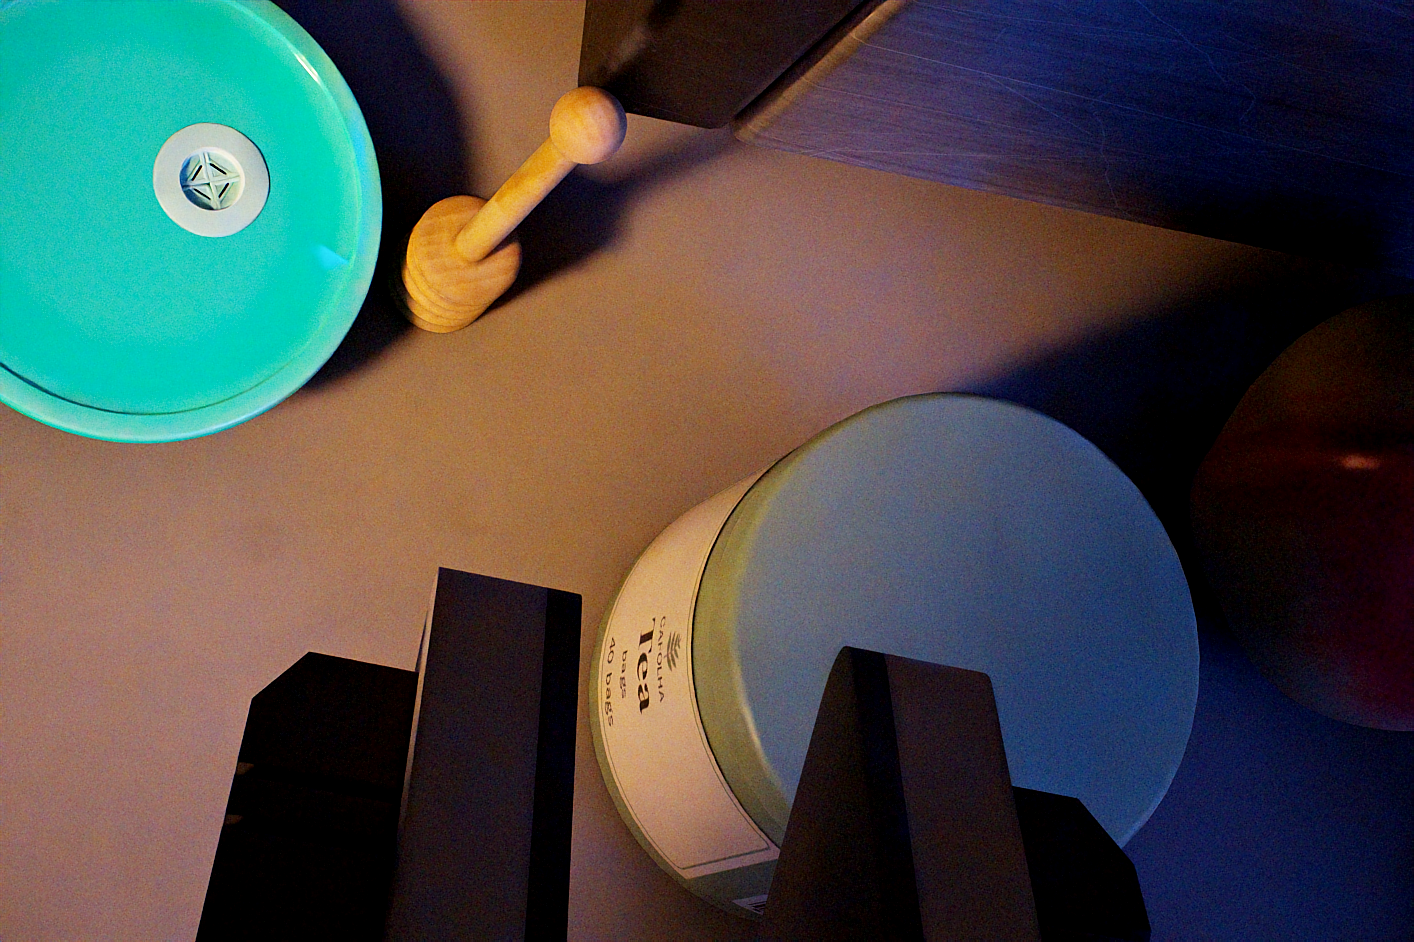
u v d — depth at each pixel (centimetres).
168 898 56.3
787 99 58.5
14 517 56.7
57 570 56.7
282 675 13.9
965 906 12.7
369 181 57.7
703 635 53.1
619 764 57.9
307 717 13.6
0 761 55.8
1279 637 59.6
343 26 60.4
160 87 56.9
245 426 58.4
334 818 13.0
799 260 62.6
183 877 56.5
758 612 51.8
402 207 60.1
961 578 53.1
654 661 55.5
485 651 13.7
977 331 63.6
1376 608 58.0
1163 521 64.2
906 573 52.8
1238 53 54.0
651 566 57.8
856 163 61.4
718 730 52.8
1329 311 66.4
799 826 14.9
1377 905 64.1
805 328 62.4
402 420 59.4
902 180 63.7
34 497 56.9
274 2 60.1
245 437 58.3
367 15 60.6
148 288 56.1
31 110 56.0
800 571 52.2
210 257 56.6
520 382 60.3
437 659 13.5
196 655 57.3
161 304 56.1
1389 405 58.7
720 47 56.3
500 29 61.5
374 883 12.6
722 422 61.5
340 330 57.0
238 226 56.8
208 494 57.9
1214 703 63.8
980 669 52.9
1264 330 65.8
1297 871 63.7
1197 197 61.5
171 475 57.7
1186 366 65.0
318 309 57.1
